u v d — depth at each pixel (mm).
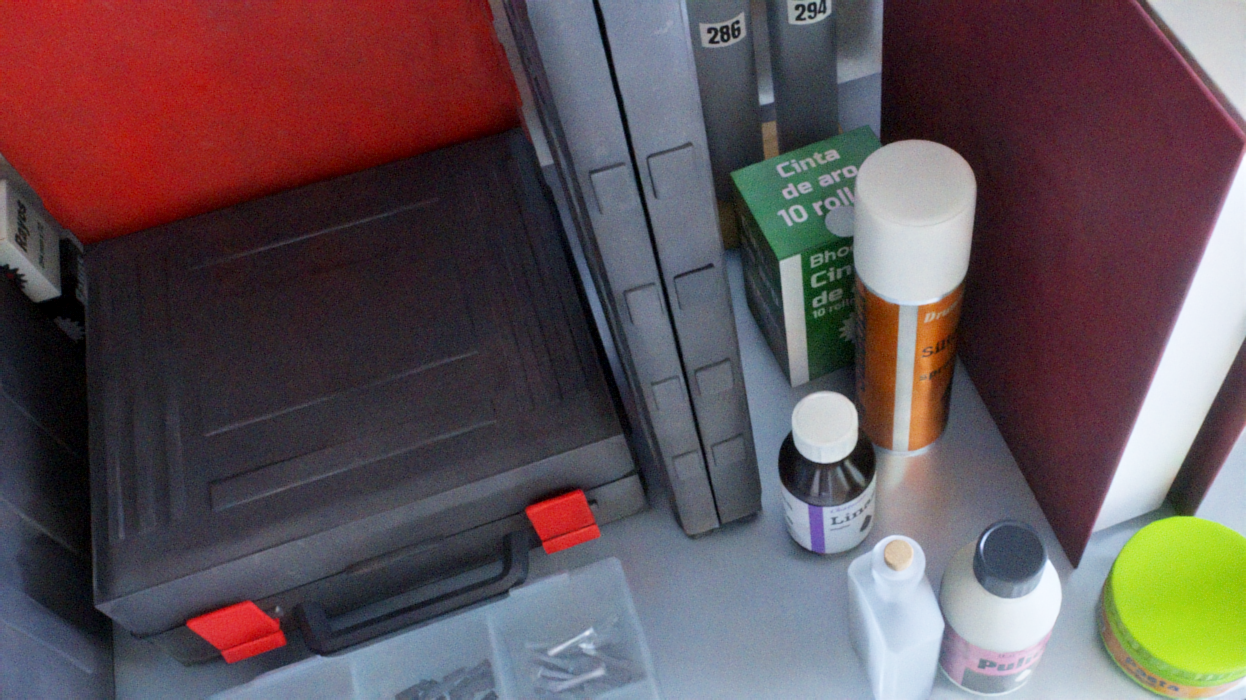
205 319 599
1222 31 383
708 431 533
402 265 616
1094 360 498
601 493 595
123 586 521
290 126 643
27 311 617
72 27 554
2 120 578
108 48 569
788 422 666
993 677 544
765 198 600
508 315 598
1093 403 515
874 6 835
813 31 648
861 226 506
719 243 435
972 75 527
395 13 610
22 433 570
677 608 605
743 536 627
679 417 515
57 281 663
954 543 623
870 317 554
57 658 535
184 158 634
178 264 621
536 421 563
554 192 767
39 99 577
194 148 632
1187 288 402
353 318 598
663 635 597
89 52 567
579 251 739
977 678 549
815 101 692
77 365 654
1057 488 597
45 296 658
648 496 642
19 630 510
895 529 628
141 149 620
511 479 556
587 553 623
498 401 570
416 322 596
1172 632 547
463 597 574
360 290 608
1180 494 618
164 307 604
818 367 673
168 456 554
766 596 608
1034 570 483
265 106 627
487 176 651
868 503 583
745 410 536
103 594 521
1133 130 402
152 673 590
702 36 627
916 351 564
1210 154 361
